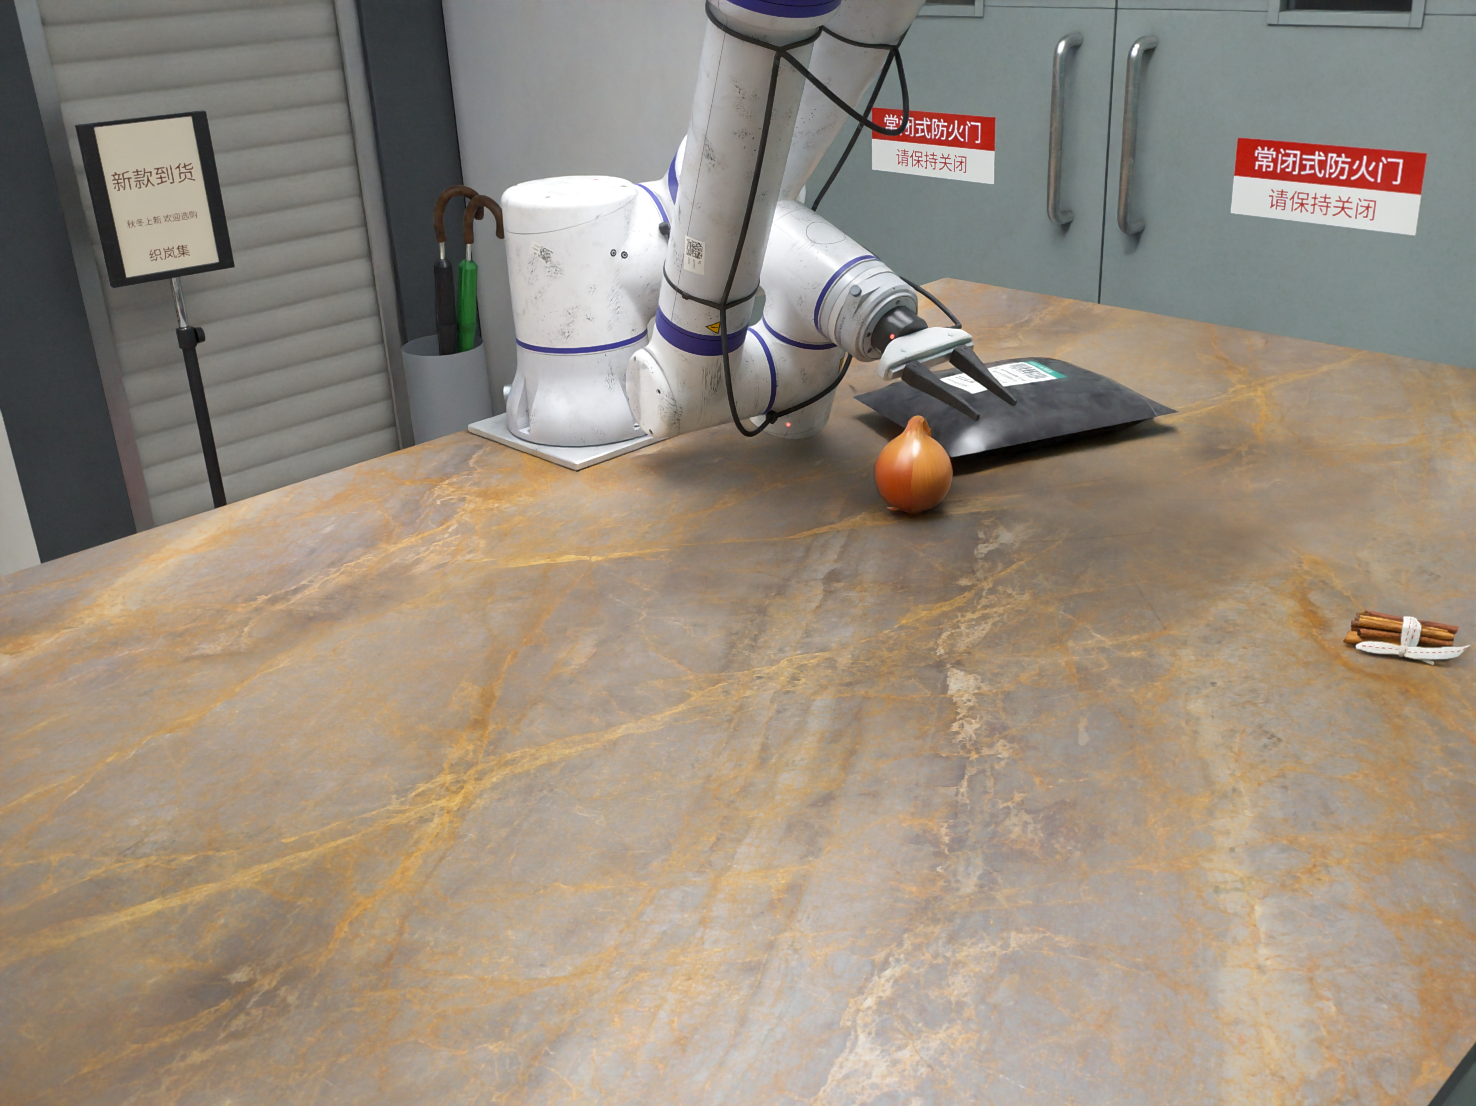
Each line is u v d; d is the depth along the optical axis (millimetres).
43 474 3178
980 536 1437
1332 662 1176
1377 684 1141
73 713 1192
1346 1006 819
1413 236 2170
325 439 3688
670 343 1510
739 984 858
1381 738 1070
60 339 3126
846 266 1511
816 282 1521
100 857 1005
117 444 3293
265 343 3513
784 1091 779
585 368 1678
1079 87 2501
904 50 2748
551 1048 817
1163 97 2394
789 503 1537
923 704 1144
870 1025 822
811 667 1208
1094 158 2523
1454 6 2032
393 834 1014
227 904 950
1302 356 1926
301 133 3427
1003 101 2623
